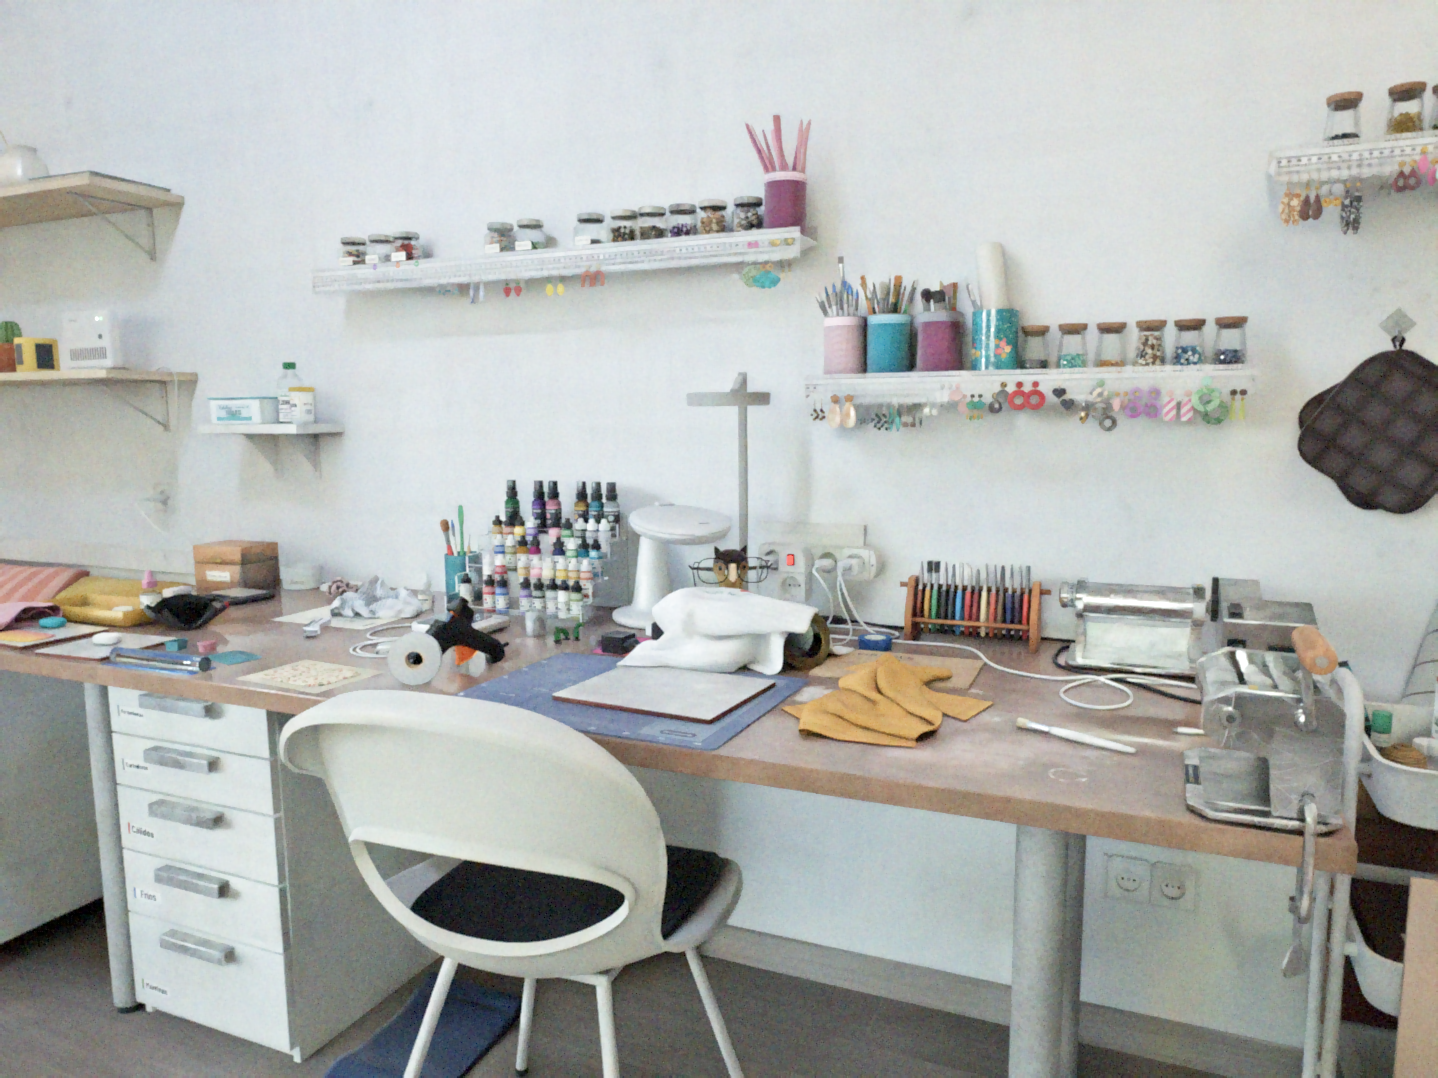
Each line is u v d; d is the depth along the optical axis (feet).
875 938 6.300
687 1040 5.865
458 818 3.687
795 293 5.997
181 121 7.838
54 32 8.292
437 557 7.341
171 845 5.816
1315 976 4.603
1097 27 5.171
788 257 5.649
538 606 6.159
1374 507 4.903
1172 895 5.542
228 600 6.828
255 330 7.792
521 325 6.804
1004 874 5.915
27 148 8.093
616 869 3.663
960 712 4.229
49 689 6.864
